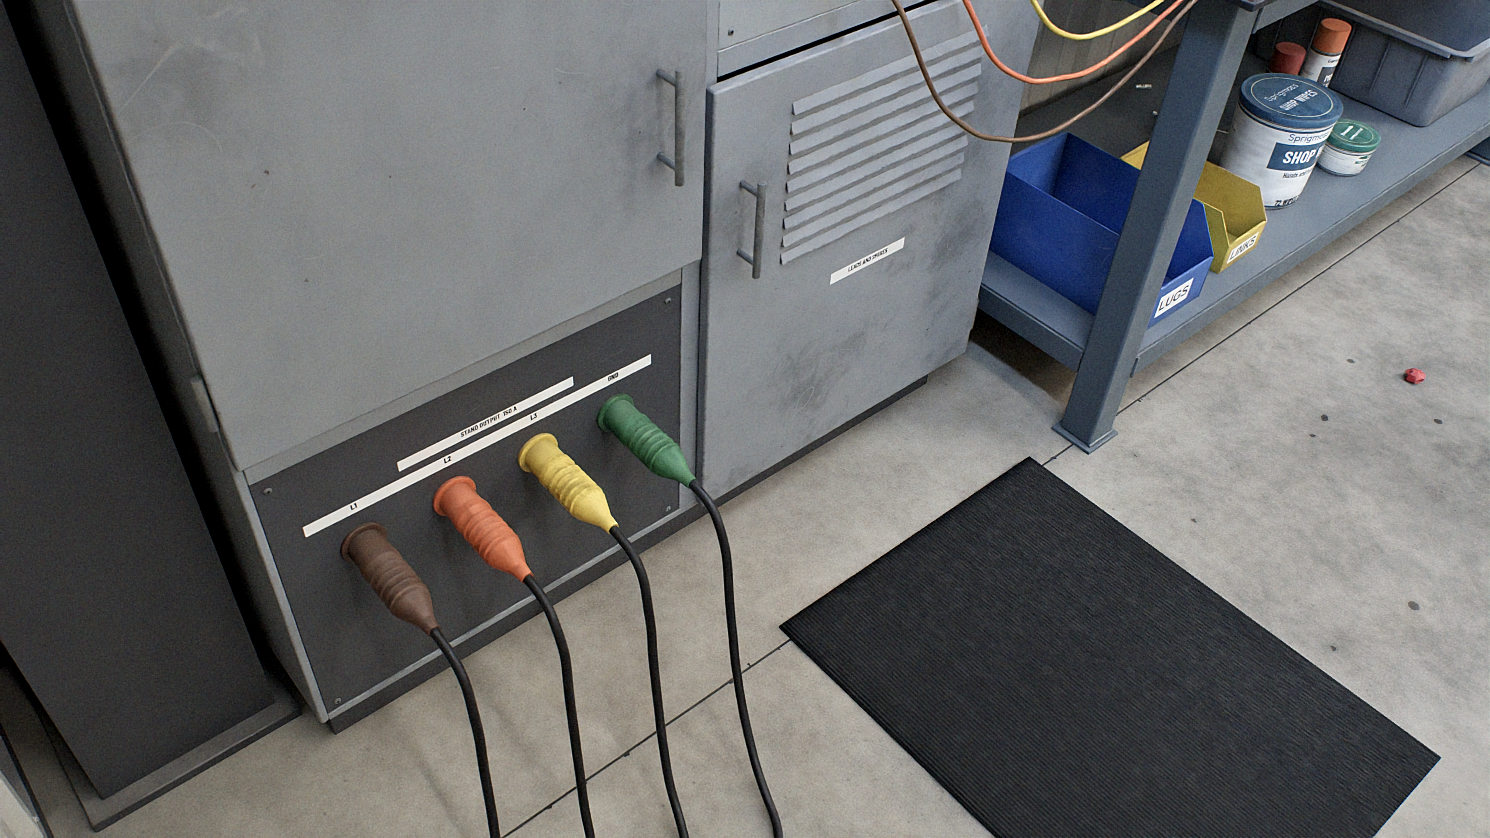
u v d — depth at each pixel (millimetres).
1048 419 2331
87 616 1468
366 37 1122
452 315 1384
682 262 1599
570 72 1301
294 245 1196
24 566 1368
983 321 2541
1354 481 2242
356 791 1716
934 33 1680
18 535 1340
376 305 1304
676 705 1839
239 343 1217
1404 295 2666
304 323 1256
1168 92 1816
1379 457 2291
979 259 2122
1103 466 2245
